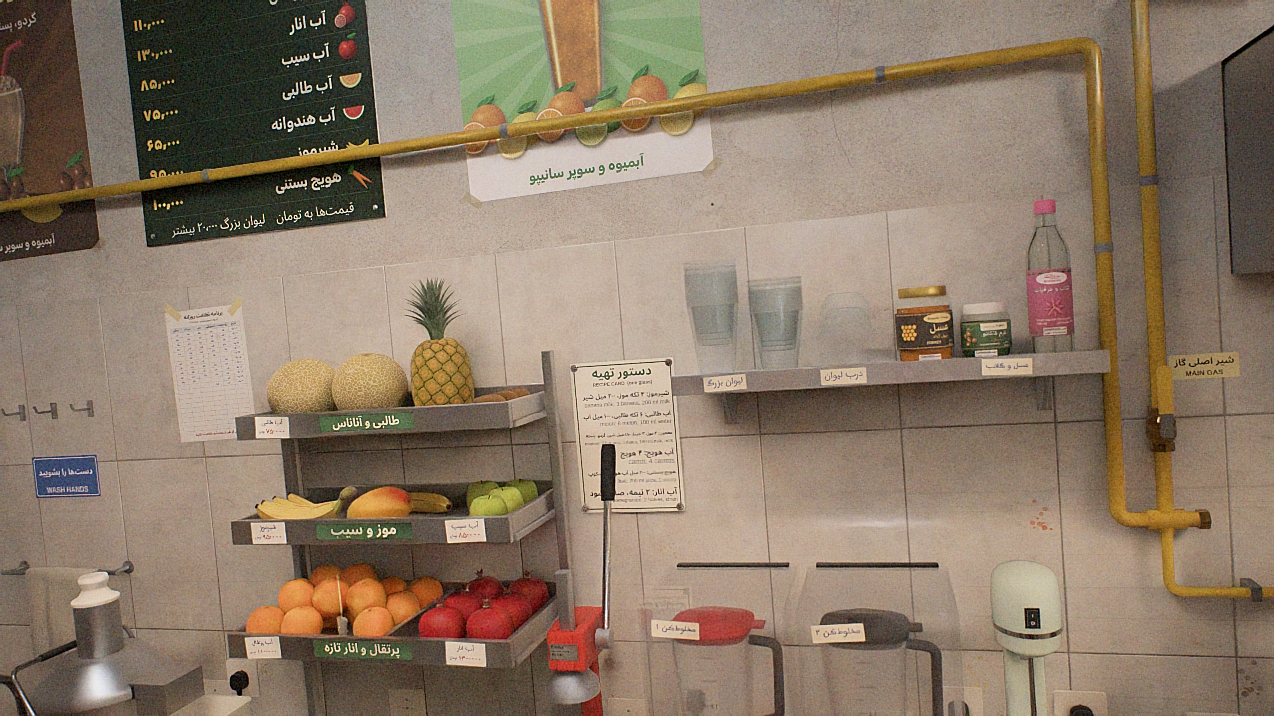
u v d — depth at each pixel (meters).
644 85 1.657
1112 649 1.499
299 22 1.847
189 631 2.040
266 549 1.965
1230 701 1.455
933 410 1.551
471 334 1.788
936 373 1.347
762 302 1.621
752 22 1.595
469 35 1.747
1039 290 1.360
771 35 1.588
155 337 2.007
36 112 2.061
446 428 1.577
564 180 1.714
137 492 2.054
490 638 1.515
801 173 1.591
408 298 1.822
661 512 1.704
